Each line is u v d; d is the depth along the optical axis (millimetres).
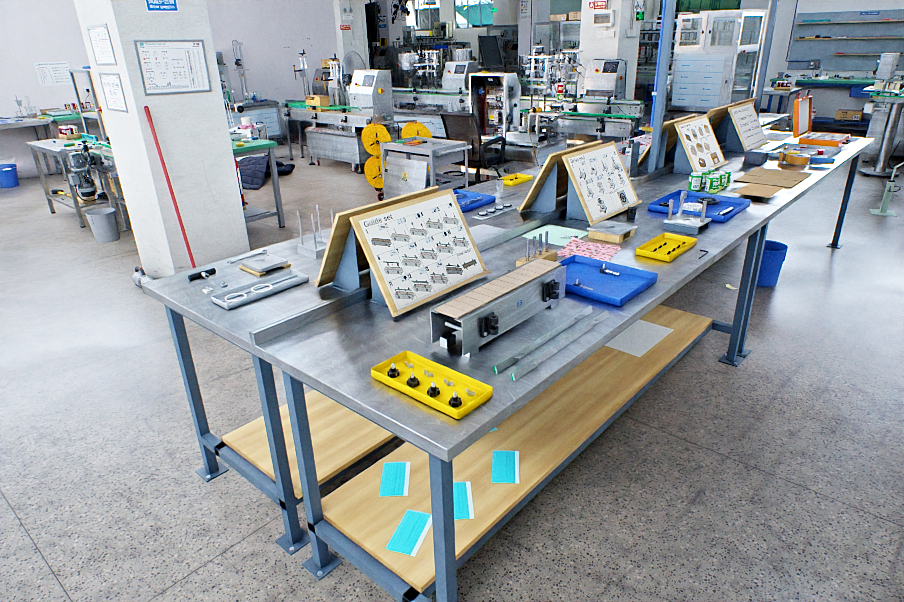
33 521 2276
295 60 10823
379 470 2154
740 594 1901
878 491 2303
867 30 9589
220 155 4246
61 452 2657
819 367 3145
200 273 2206
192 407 2360
